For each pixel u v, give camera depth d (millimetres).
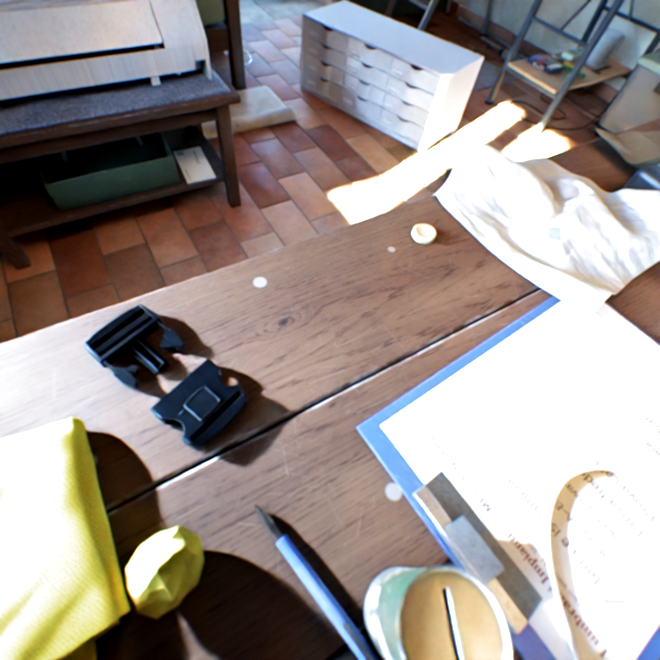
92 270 1332
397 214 467
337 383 334
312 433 307
